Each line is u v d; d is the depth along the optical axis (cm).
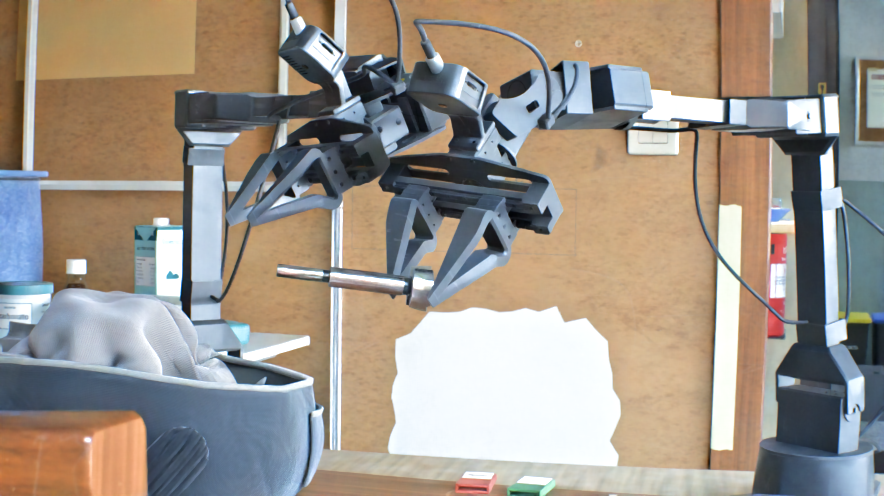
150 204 226.7
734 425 198.4
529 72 102.0
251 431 88.5
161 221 211.1
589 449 206.3
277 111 116.1
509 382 209.6
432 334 212.9
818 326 124.3
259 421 88.9
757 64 195.1
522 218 96.0
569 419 207.1
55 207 232.5
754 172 196.0
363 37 214.2
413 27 211.7
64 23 230.6
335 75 106.3
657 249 202.0
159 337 94.8
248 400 88.8
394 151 112.5
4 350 101.3
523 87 102.7
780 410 129.3
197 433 85.4
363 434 217.1
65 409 87.1
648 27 200.8
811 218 124.0
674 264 201.3
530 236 207.7
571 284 206.1
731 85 196.4
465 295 211.1
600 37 203.0
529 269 207.9
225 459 87.4
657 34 200.5
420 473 150.3
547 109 99.2
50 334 89.9
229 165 222.0
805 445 126.2
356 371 217.0
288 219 219.3
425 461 157.2
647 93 105.5
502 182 96.7
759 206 196.0
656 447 203.3
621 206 203.3
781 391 129.2
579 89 103.5
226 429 87.6
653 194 201.8
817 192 122.5
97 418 36.6
